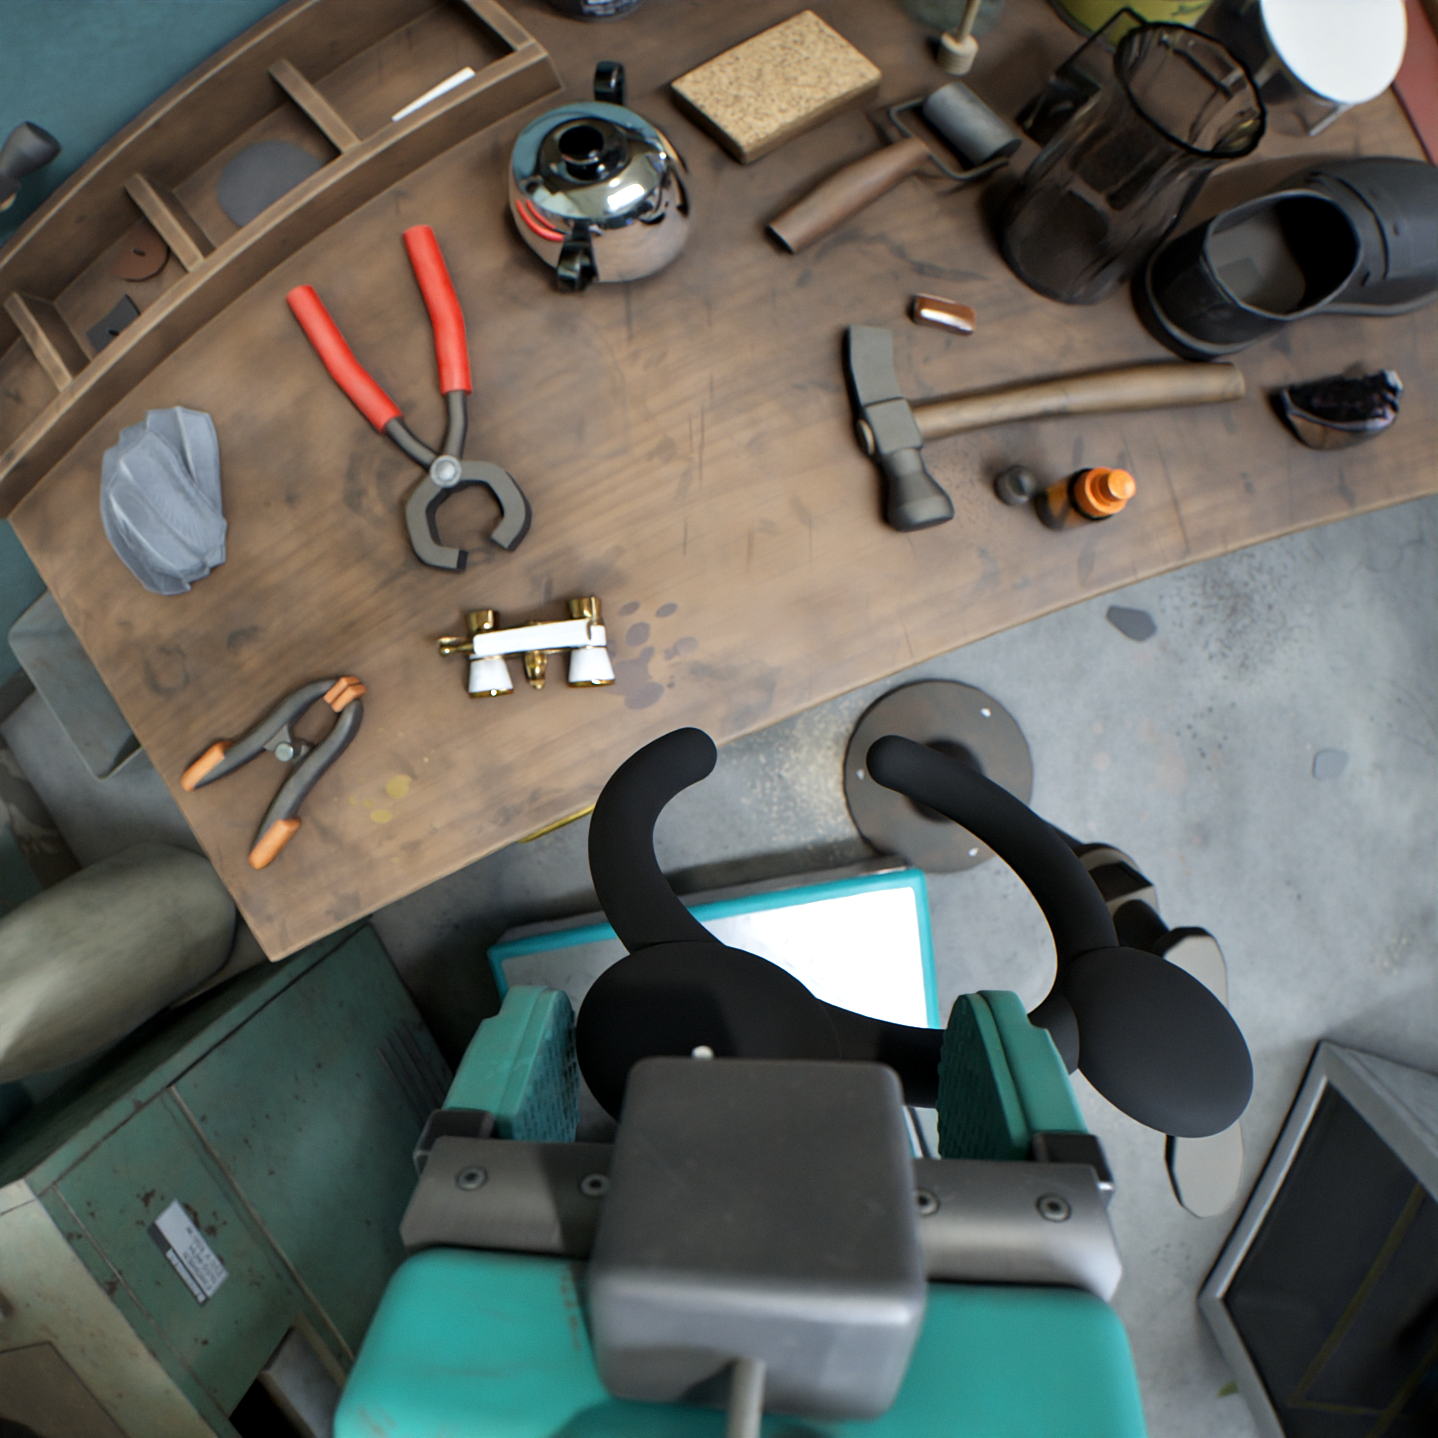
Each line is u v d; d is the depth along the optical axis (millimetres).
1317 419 207
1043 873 200
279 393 461
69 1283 706
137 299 445
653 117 289
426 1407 96
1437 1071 732
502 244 367
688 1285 75
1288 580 589
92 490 534
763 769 1007
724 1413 86
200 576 541
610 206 281
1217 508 288
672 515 429
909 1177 77
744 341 358
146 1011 1134
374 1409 98
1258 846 767
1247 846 775
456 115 303
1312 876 742
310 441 473
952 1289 89
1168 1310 1106
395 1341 105
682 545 436
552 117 256
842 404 358
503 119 315
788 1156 83
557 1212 115
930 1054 162
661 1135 90
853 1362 73
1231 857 792
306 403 460
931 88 213
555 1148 124
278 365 450
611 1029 168
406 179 356
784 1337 74
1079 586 355
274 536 515
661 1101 94
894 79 218
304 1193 942
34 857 1381
